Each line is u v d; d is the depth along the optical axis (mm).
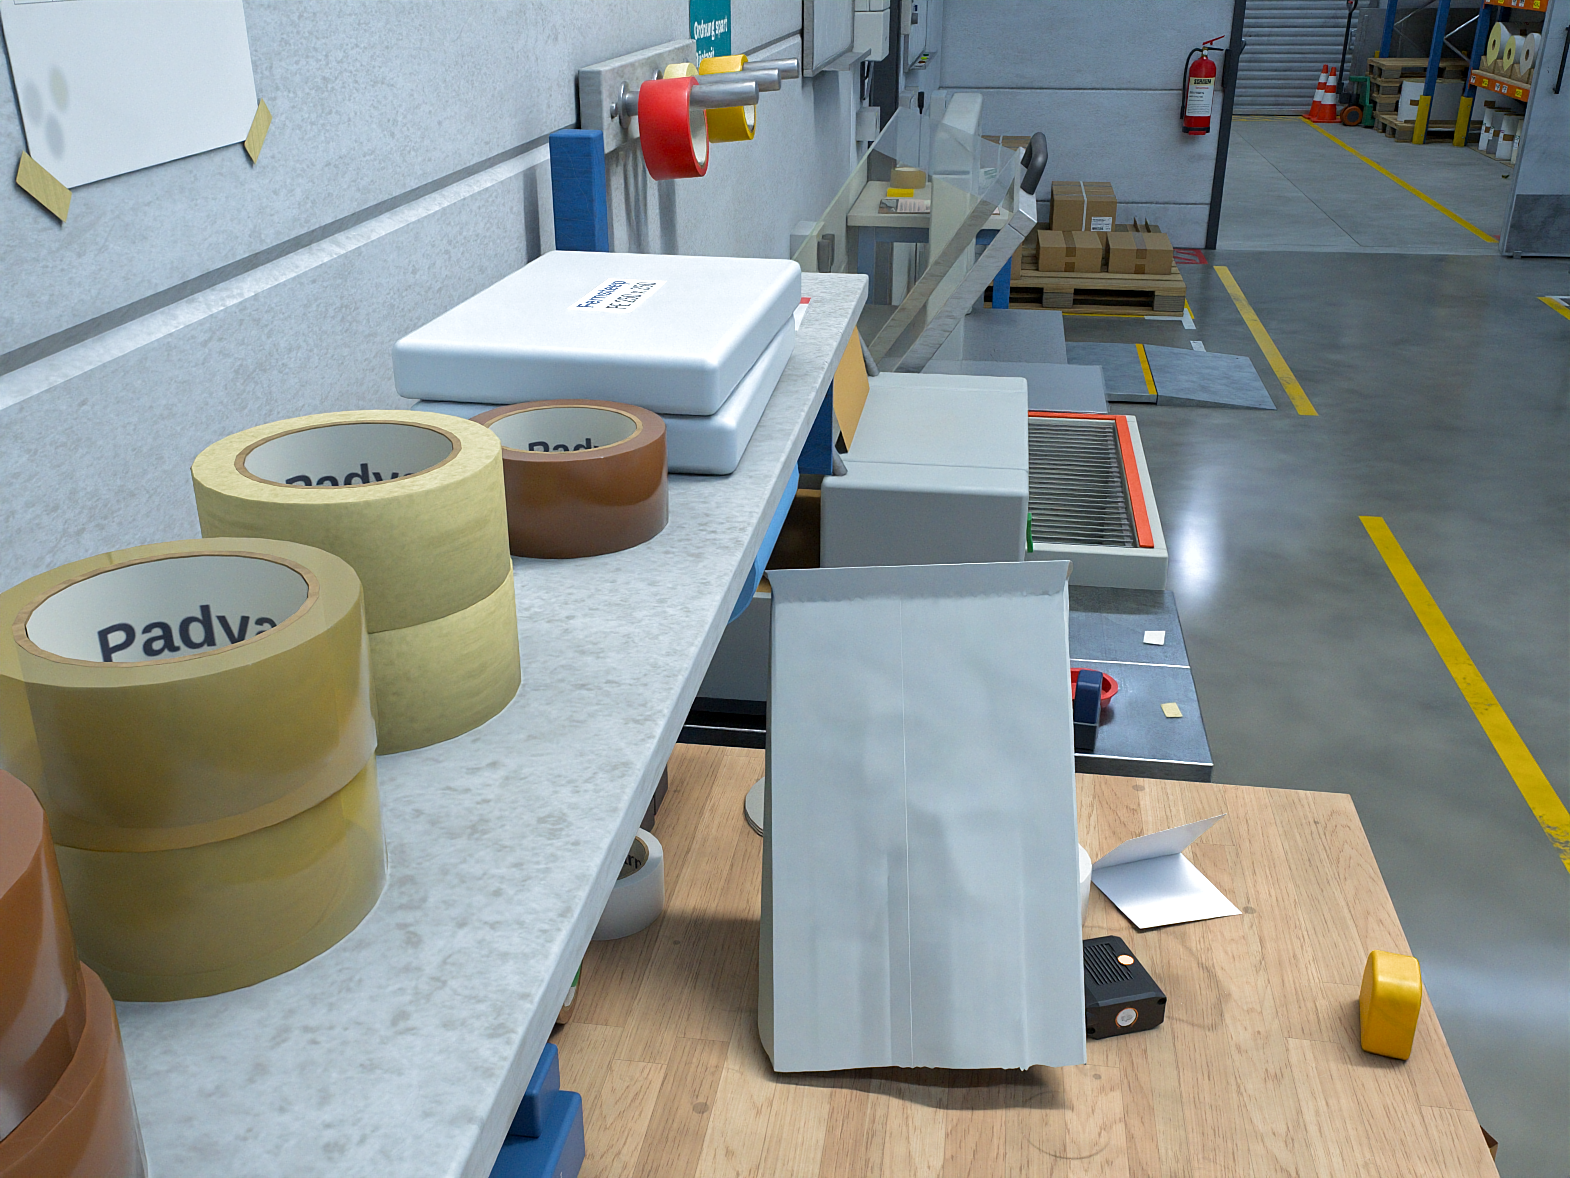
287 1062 402
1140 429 5554
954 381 1936
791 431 915
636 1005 1184
